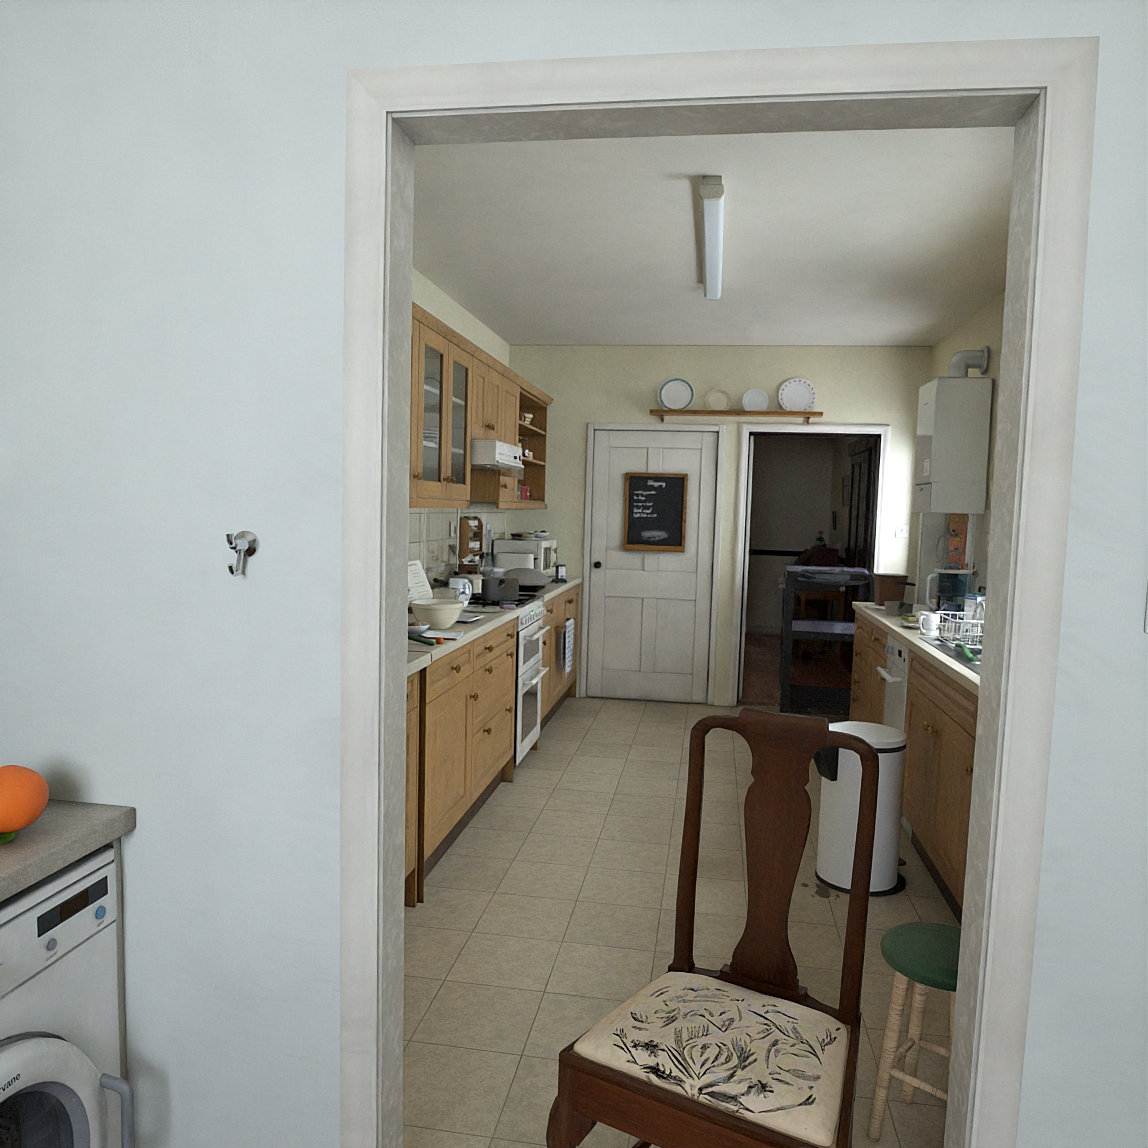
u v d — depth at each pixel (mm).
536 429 6035
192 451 1364
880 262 4018
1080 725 1190
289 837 1390
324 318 1314
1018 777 1199
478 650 3694
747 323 5425
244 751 1391
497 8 1237
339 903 1386
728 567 6284
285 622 1362
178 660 1396
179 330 1352
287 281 1318
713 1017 1579
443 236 3829
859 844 1635
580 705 6253
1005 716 1200
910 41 1156
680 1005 1616
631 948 2812
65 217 1367
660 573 6367
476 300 5025
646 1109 1433
